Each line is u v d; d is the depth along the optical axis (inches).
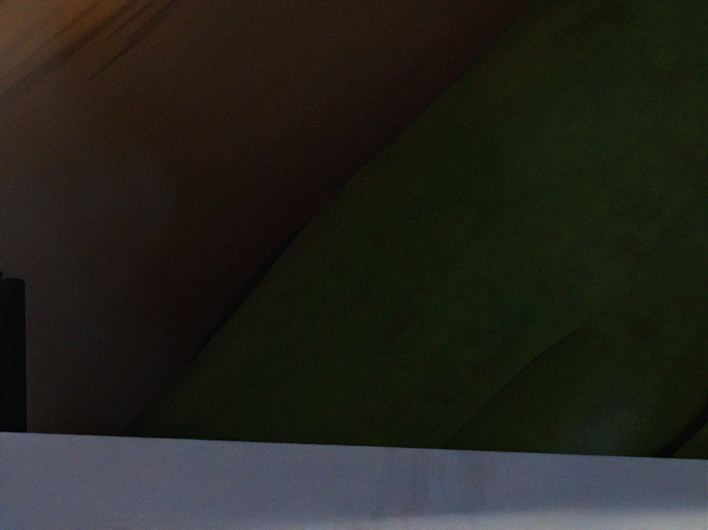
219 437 4.52
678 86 4.23
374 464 2.93
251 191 5.71
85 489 2.76
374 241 4.49
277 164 5.68
